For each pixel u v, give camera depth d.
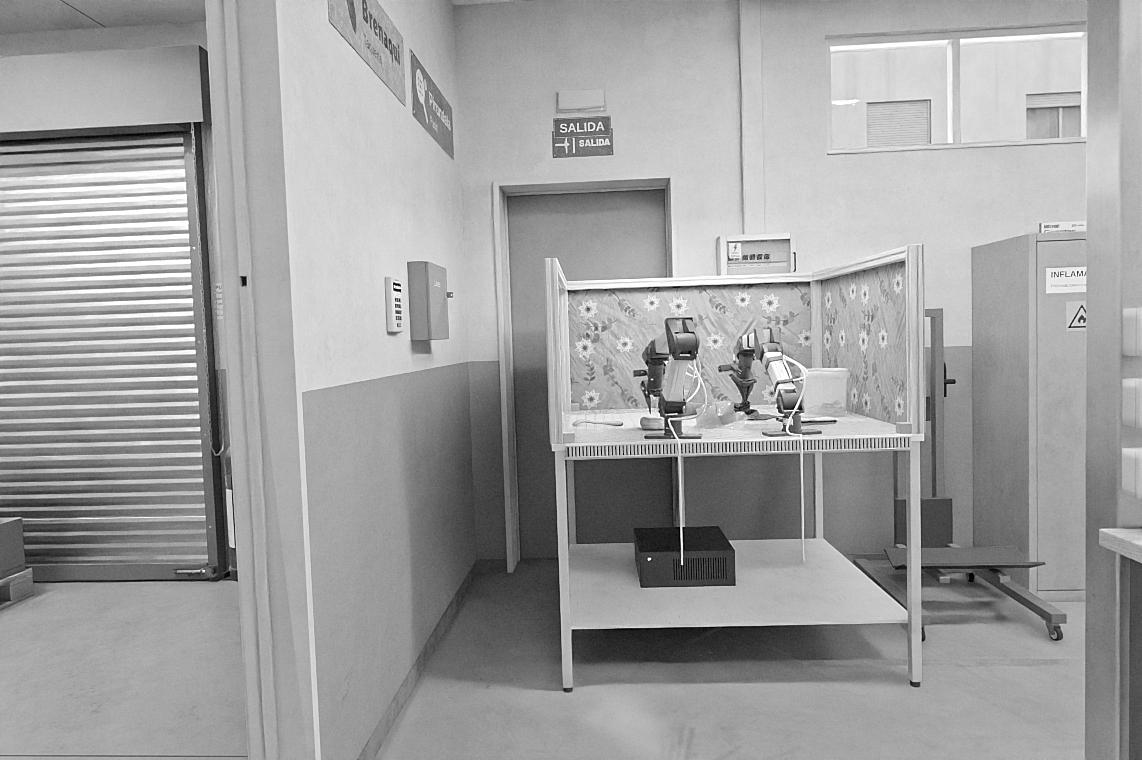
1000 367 3.392
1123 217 1.216
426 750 2.208
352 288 2.127
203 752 2.238
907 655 2.737
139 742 2.308
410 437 2.689
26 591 3.703
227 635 3.144
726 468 3.767
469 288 3.800
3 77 3.626
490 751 2.192
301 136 1.800
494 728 2.320
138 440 3.900
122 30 3.842
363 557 2.150
